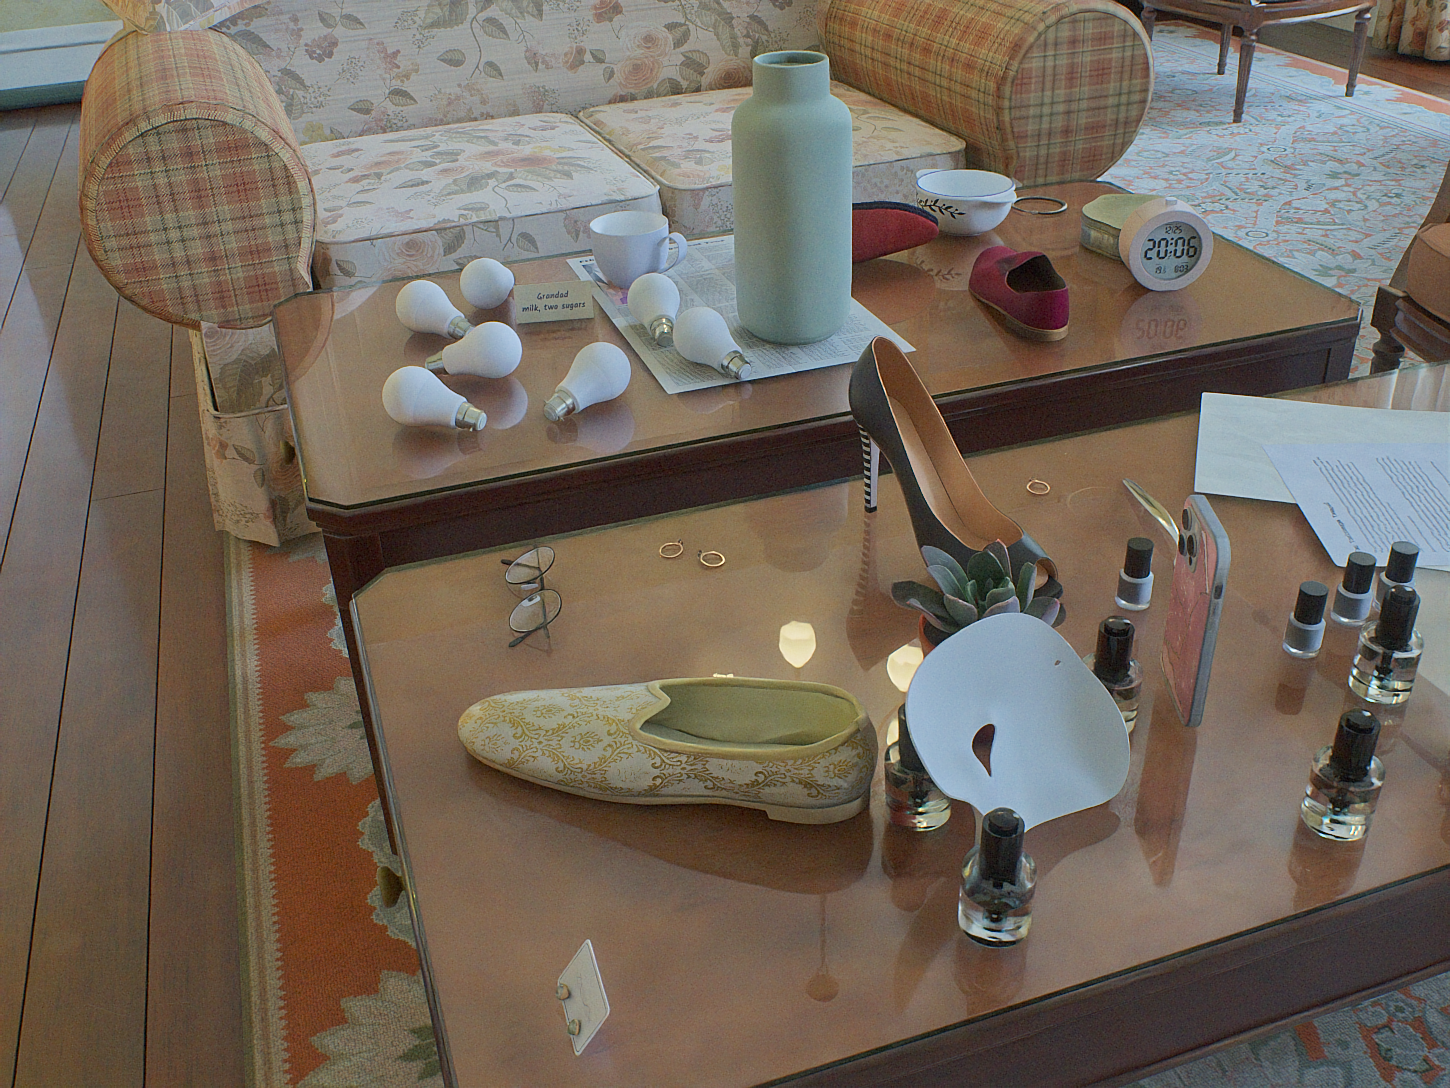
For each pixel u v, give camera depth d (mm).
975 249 1807
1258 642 1040
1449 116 3942
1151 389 1523
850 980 778
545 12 2535
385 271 2018
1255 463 1268
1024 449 1321
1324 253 2997
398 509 1277
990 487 1260
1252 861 845
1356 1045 1239
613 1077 727
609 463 1329
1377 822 869
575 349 1568
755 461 1396
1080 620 1073
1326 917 807
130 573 2032
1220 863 845
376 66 2461
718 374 1479
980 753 942
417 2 2461
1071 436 1517
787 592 1122
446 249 2033
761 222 1455
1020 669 866
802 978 780
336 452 1368
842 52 2639
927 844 869
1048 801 877
